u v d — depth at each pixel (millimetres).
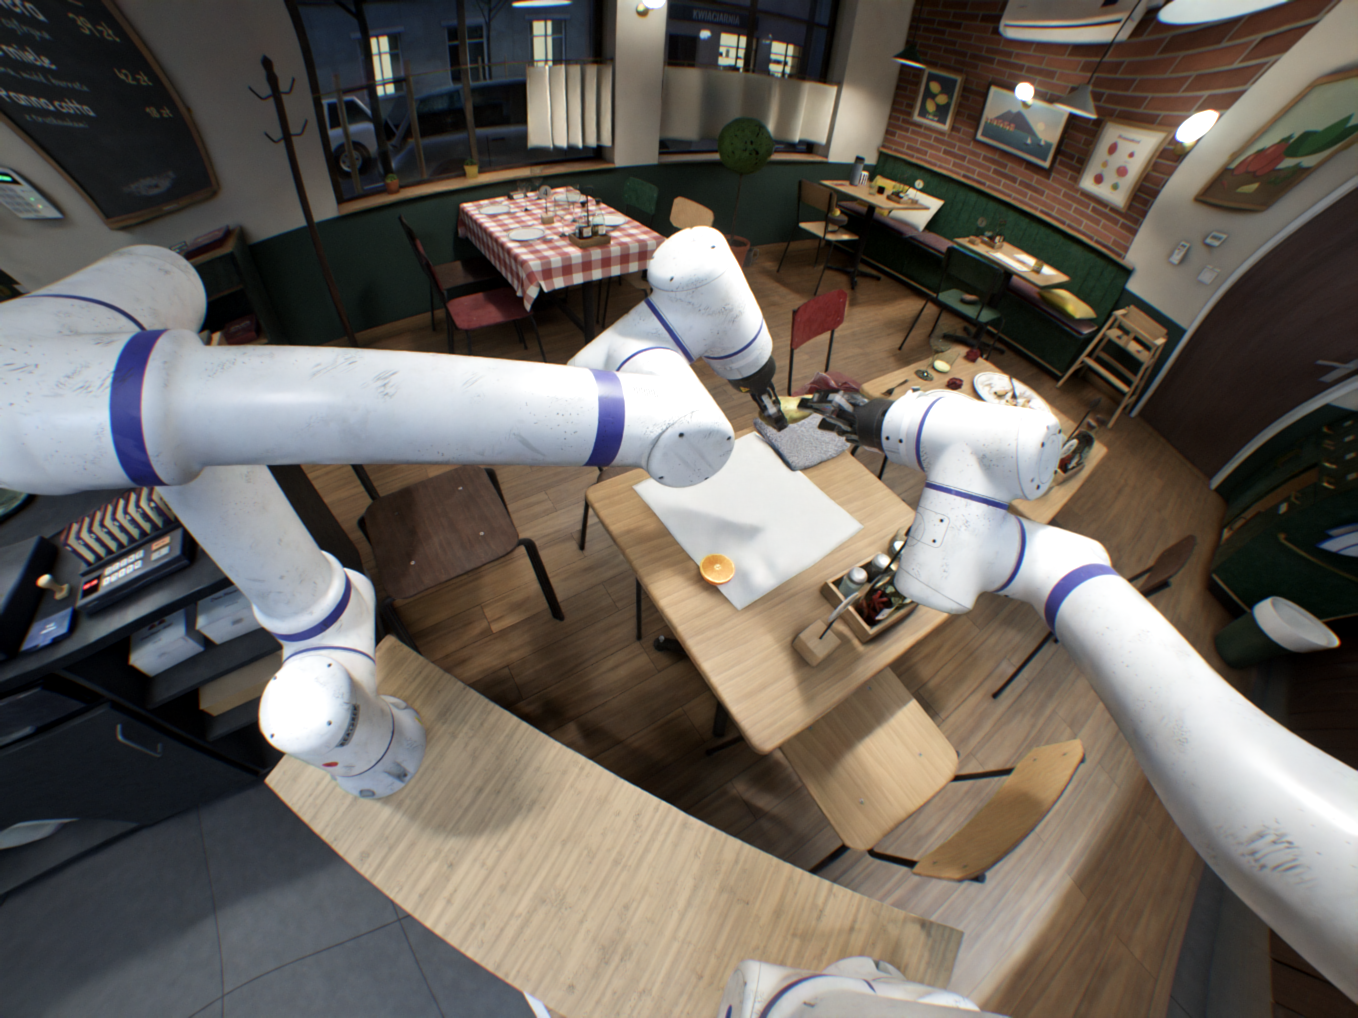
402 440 358
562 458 437
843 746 1057
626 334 550
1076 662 395
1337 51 1624
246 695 1043
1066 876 1155
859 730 1082
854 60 3016
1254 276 1964
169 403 261
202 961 893
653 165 3050
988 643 1727
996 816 727
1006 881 1173
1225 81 1784
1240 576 1737
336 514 1971
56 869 976
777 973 490
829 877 1218
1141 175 2150
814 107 3304
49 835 942
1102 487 2393
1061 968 976
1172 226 2145
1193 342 2388
